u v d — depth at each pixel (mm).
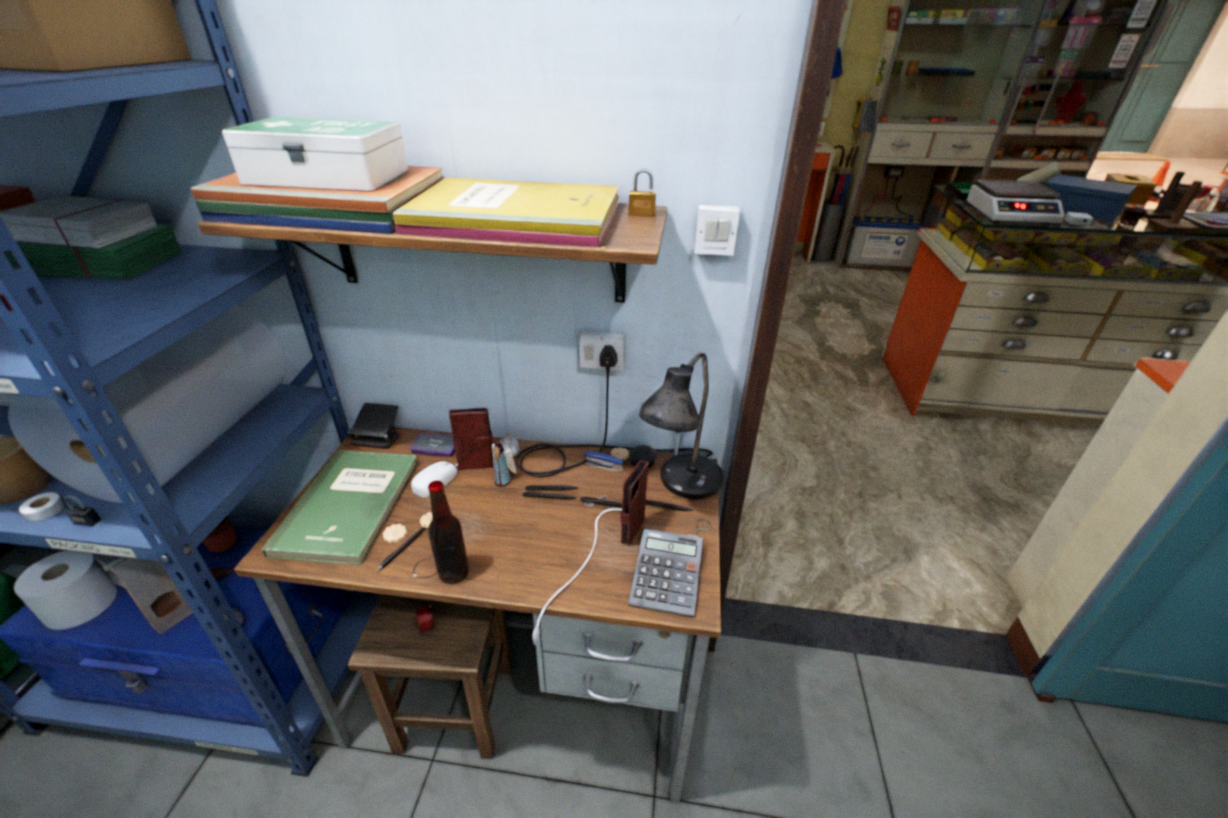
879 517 2347
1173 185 2415
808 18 950
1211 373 1278
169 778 1538
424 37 1044
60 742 1612
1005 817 1489
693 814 1479
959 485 2512
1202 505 1294
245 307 1430
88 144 1250
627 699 1195
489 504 1316
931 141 4033
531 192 1072
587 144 1105
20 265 776
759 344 1217
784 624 1933
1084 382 2733
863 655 1846
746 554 2177
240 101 1111
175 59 1048
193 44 1107
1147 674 1629
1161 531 1363
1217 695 1629
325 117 1147
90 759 1577
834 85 4211
